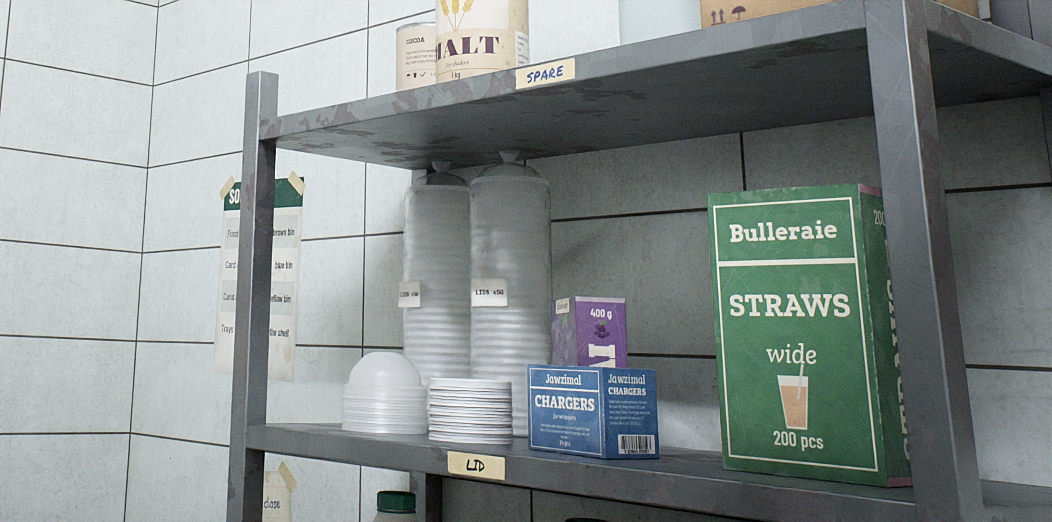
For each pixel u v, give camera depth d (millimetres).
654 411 1103
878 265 972
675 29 1140
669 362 1329
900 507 823
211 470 1932
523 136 1378
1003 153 1106
